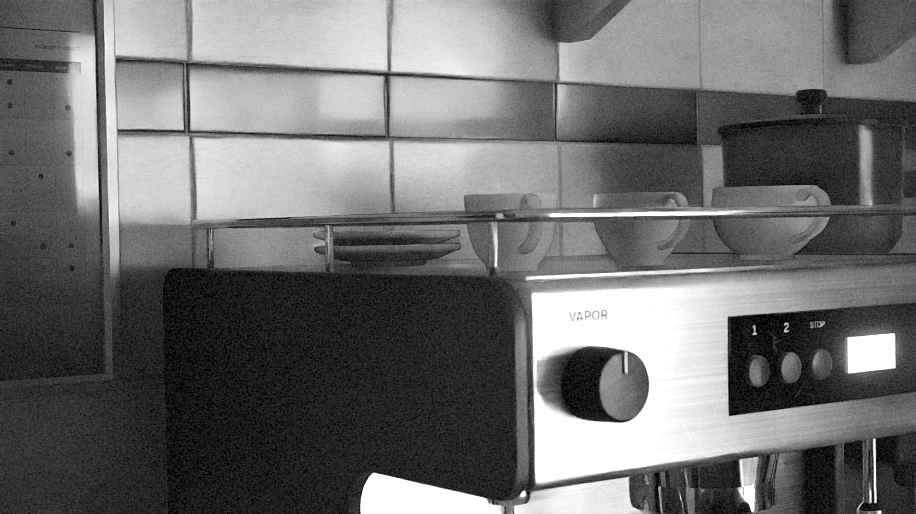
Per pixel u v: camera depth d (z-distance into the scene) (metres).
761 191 1.093
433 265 1.138
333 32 1.335
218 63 1.268
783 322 0.958
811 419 0.977
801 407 0.971
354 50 1.348
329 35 1.332
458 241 1.418
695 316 0.913
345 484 0.970
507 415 0.828
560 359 0.849
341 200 1.341
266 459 1.055
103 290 1.197
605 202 1.017
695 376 0.913
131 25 1.220
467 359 0.857
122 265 1.217
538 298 0.839
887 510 1.430
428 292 0.887
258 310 1.059
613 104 1.534
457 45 1.416
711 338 0.921
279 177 1.303
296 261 1.314
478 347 0.848
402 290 0.909
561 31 1.470
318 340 0.992
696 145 1.607
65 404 1.189
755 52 1.659
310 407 1.003
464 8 1.421
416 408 0.901
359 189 1.352
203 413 1.134
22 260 1.162
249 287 1.068
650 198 1.004
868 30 1.720
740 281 0.937
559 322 0.849
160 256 1.237
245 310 1.074
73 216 1.186
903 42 1.701
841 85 1.746
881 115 1.790
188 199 1.251
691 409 0.911
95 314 1.197
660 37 1.573
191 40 1.253
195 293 1.139
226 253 1.273
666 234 1.012
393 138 1.375
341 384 0.970
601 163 1.525
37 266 1.169
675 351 0.903
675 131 1.587
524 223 0.945
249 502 1.078
